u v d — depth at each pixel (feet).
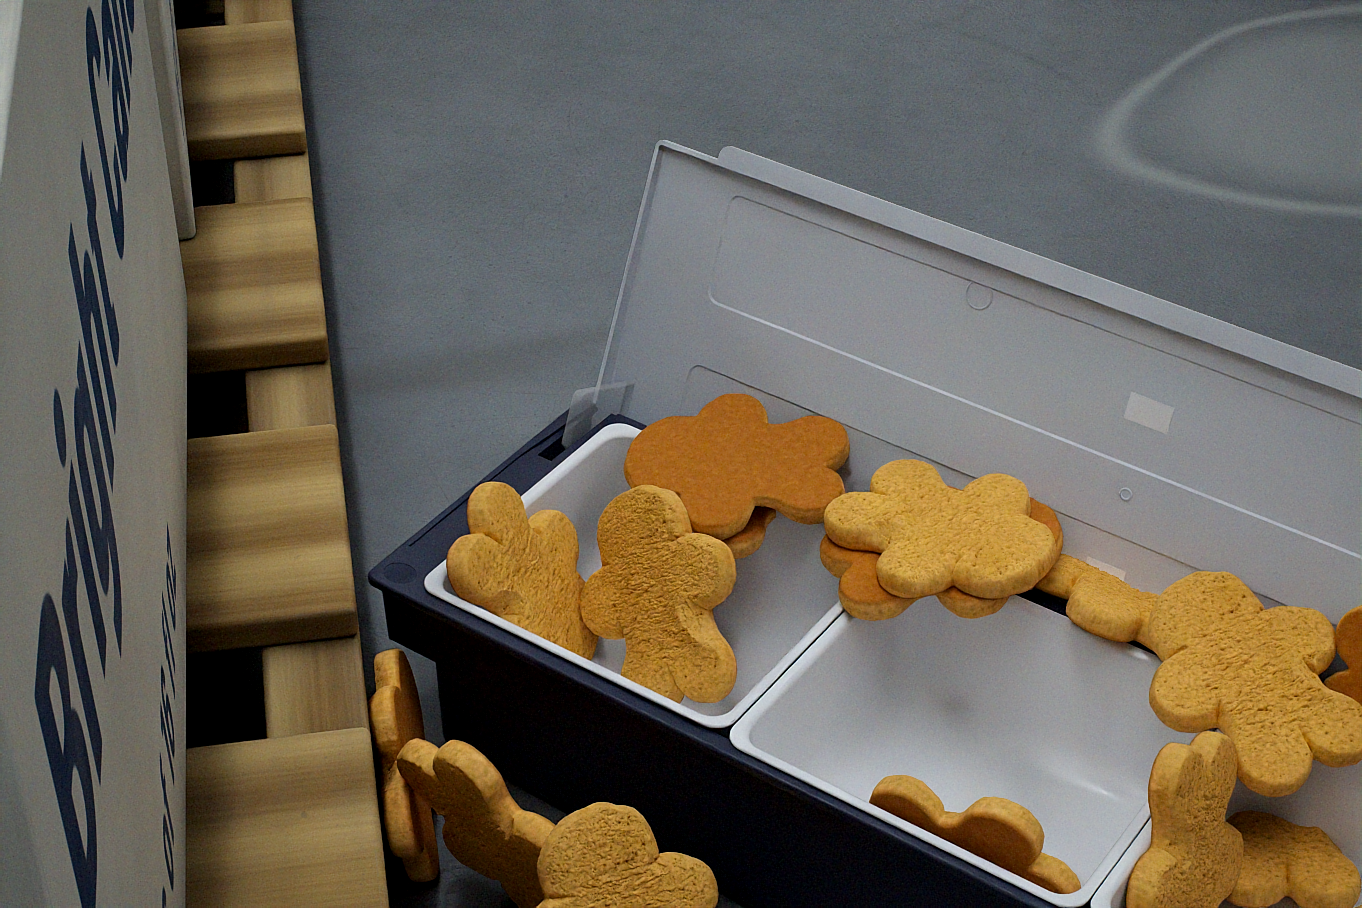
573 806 3.228
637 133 4.701
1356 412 2.970
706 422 3.377
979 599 3.061
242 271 3.575
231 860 2.642
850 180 4.563
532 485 3.355
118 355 2.438
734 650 3.381
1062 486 3.200
